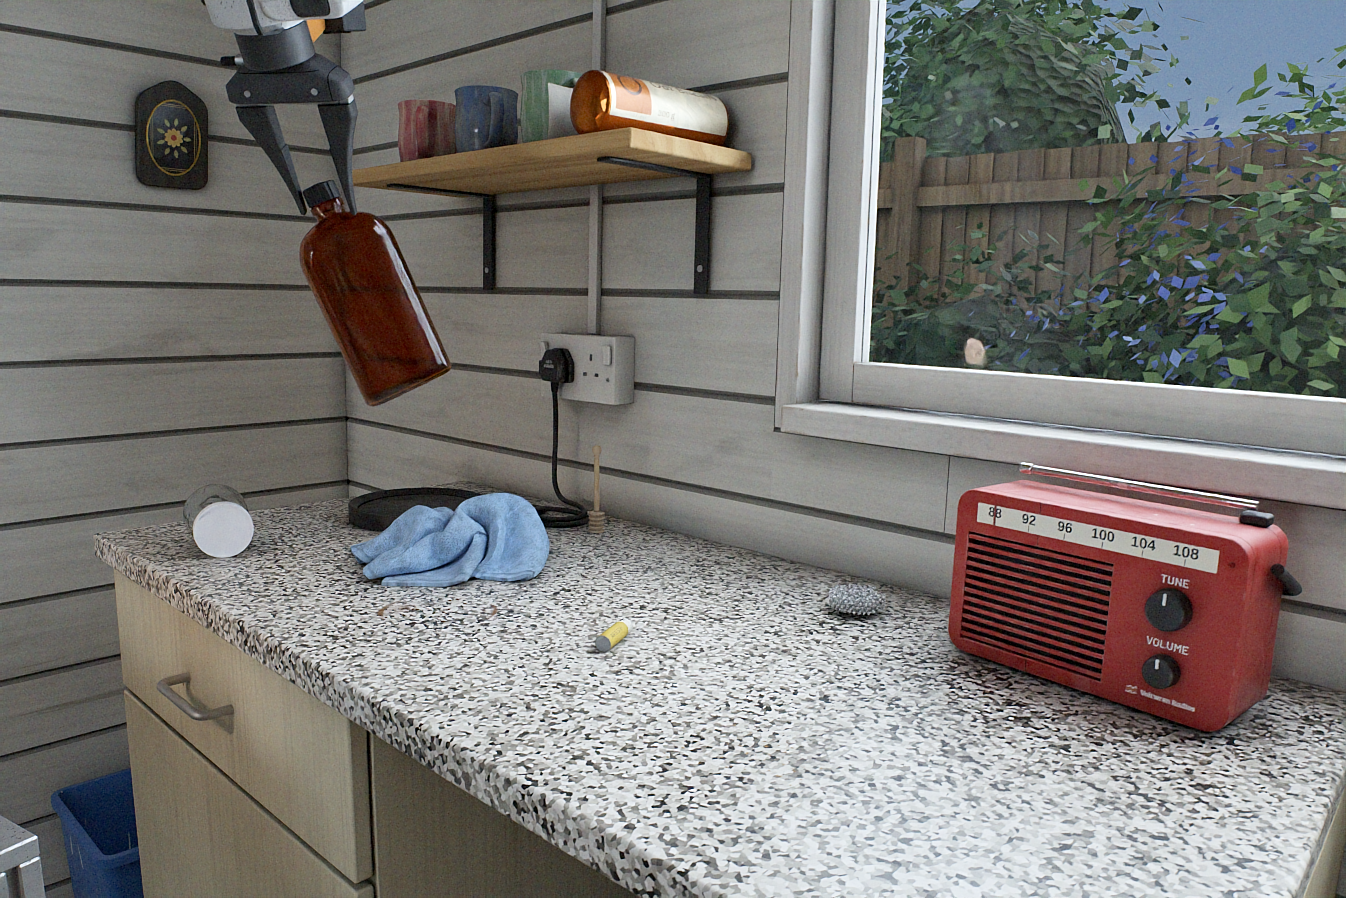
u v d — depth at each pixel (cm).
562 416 134.7
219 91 151.8
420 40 149.3
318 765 80.2
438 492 133.0
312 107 163.7
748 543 114.0
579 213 128.3
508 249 139.2
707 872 48.5
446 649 78.6
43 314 137.3
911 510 98.8
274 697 84.9
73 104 136.4
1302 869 49.2
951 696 71.6
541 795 56.0
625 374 123.0
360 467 174.6
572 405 133.0
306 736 81.2
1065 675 72.9
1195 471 77.1
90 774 149.8
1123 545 68.6
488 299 143.6
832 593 91.2
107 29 138.3
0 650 138.2
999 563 77.6
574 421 133.0
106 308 143.6
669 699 70.0
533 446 139.7
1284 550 66.4
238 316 159.1
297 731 82.3
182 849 107.5
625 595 94.6
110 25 138.5
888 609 92.2
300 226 165.1
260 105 82.5
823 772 59.4
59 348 139.4
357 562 103.4
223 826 97.5
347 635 81.1
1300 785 58.1
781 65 104.1
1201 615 64.6
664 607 91.2
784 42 103.5
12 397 135.6
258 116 82.7
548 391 130.7
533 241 135.3
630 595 94.6
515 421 142.0
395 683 71.3
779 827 52.9
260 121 83.1
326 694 73.4
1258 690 67.2
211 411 157.7
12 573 138.3
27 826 143.6
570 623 85.9
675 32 113.8
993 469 92.2
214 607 87.5
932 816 54.4
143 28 142.0
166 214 148.3
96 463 145.3
